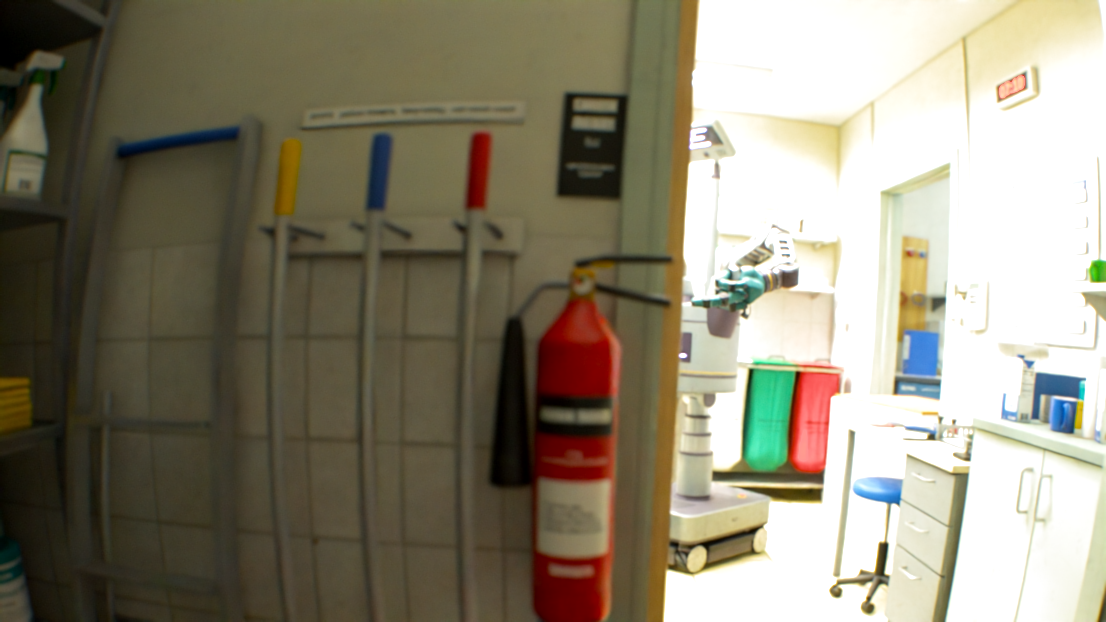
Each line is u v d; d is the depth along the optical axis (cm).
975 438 207.4
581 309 89.2
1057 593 159.1
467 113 92.0
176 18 82.3
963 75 291.8
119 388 91.6
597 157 95.1
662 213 96.4
